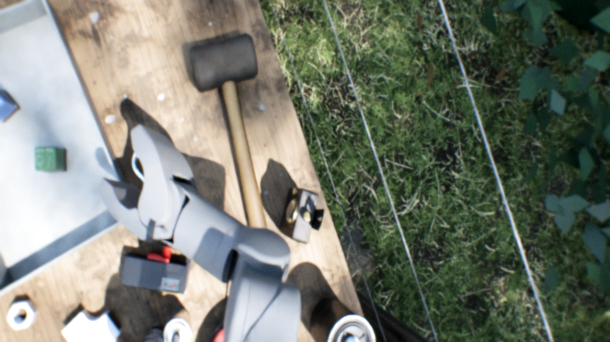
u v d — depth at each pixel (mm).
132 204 501
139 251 609
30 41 583
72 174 589
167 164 484
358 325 567
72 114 592
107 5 614
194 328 624
